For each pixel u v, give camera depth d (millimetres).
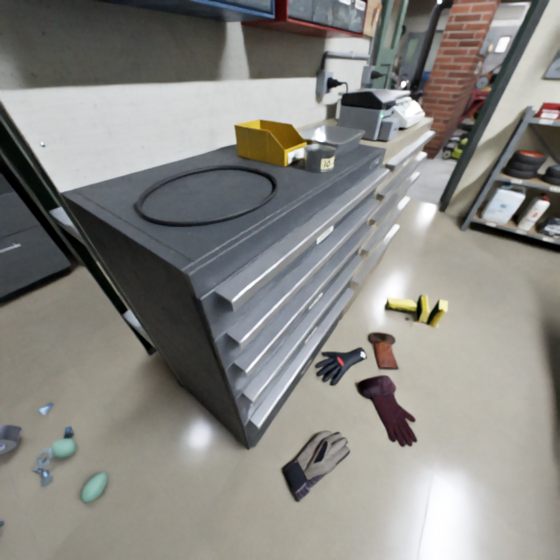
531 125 1774
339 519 773
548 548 736
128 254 404
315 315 760
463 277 1679
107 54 438
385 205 1030
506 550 731
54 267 1515
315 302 778
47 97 400
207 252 325
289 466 851
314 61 899
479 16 2802
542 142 1787
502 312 1445
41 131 410
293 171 575
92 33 413
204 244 339
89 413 989
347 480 846
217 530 750
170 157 605
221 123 684
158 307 489
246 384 578
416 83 3476
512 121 1828
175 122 581
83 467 858
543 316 1428
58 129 425
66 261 1554
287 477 847
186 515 773
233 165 572
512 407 1040
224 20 558
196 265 304
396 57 8277
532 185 1740
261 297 468
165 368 1140
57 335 1262
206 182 512
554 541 747
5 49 349
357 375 1133
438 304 1286
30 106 389
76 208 446
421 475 861
